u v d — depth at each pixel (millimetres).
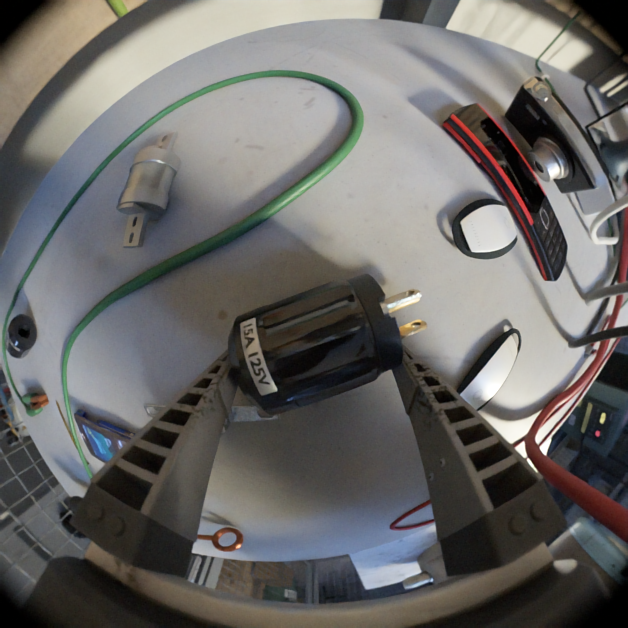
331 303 71
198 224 99
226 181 96
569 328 104
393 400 108
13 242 93
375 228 99
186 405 57
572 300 101
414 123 90
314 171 90
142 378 108
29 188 93
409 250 100
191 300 103
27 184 87
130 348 106
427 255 100
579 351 107
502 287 101
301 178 96
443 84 81
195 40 77
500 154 77
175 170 85
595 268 95
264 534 125
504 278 100
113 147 88
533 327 104
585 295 100
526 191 79
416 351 105
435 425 51
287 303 75
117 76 69
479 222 90
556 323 103
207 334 105
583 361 108
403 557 169
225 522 124
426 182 95
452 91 82
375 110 89
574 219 90
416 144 92
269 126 92
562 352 106
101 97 79
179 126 90
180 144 92
